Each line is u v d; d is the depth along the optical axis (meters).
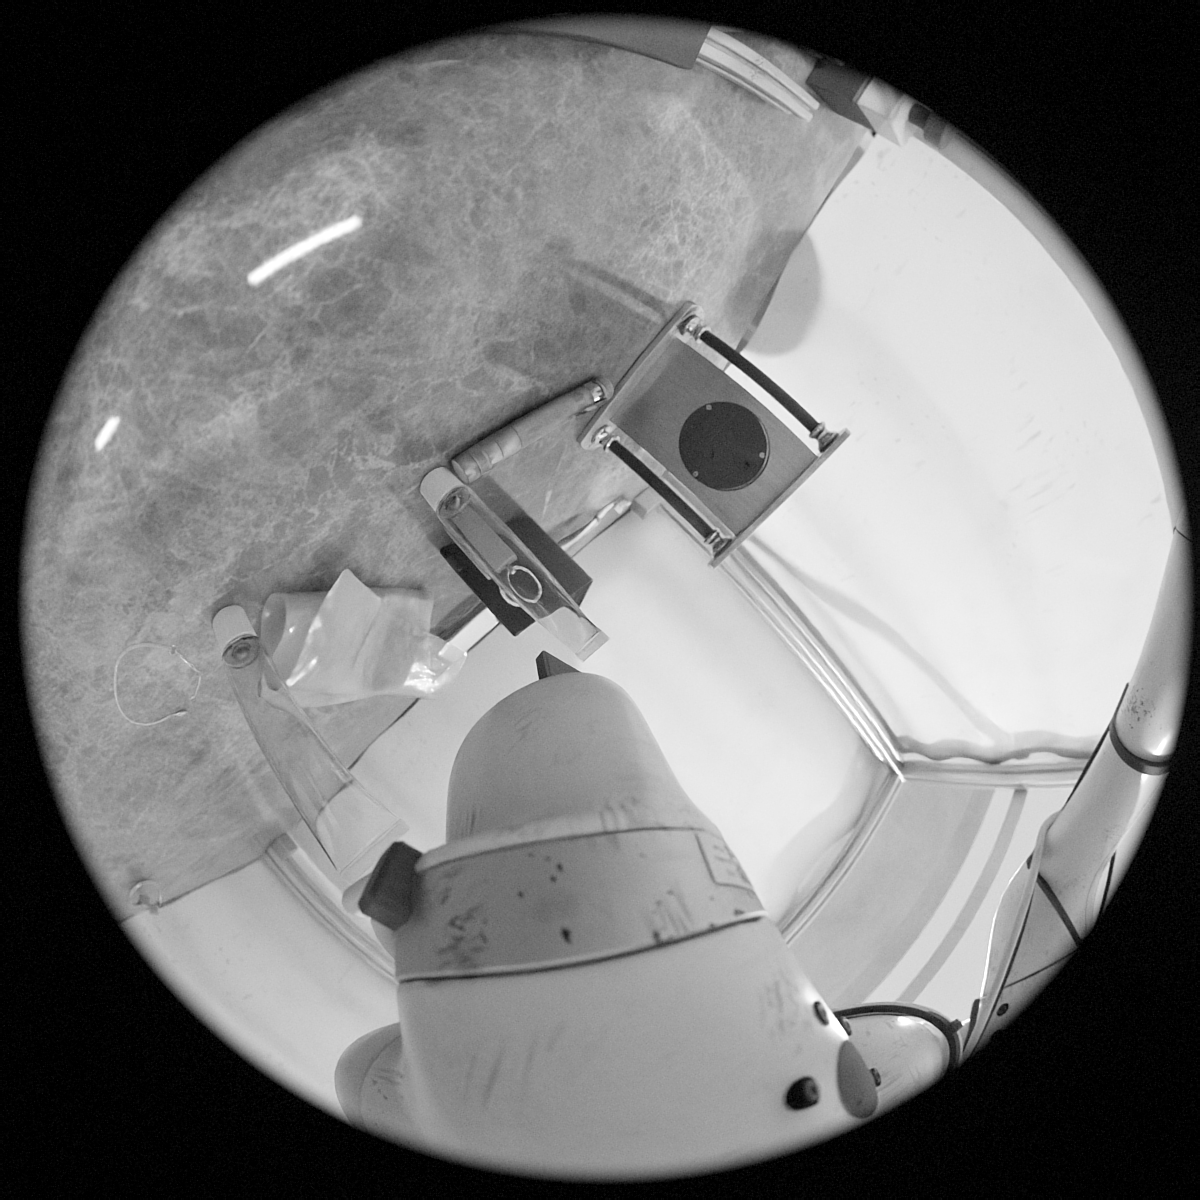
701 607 0.668
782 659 0.676
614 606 0.630
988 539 0.261
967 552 0.302
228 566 0.095
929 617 0.390
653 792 0.060
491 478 0.234
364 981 0.276
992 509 0.232
